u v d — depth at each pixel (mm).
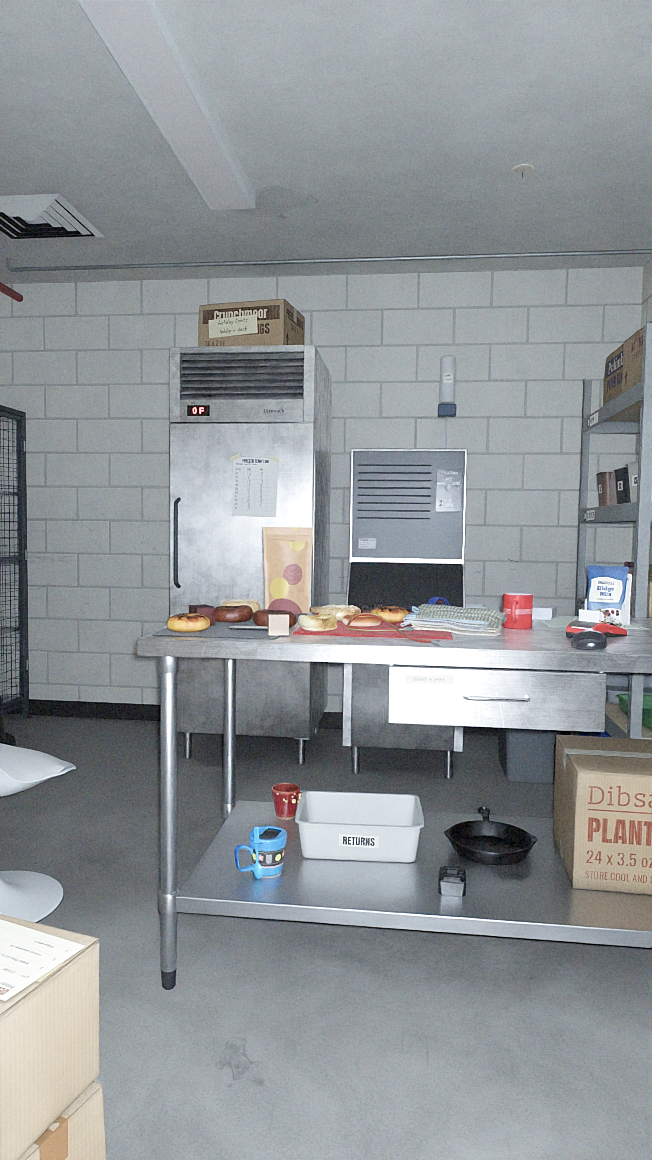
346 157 2966
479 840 2271
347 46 2284
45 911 2304
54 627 4667
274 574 2388
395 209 3441
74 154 2972
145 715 4629
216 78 2456
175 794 1911
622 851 1956
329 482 4283
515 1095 1593
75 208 3478
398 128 2746
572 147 2865
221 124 2704
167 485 4523
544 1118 1532
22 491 4517
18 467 4501
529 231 3672
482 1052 1723
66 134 2820
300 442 3599
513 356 4237
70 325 4531
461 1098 1583
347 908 1862
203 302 4427
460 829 2287
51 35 2251
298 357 3579
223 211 3488
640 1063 1694
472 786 3516
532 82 2454
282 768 3742
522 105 2587
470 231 3682
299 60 2355
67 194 3332
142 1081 1619
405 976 2012
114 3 2006
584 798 1962
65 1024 998
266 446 3620
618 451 4203
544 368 4221
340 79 2452
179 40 2221
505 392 4254
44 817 3073
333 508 4413
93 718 4663
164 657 1873
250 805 2544
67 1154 993
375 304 4309
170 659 1874
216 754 3958
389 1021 1827
